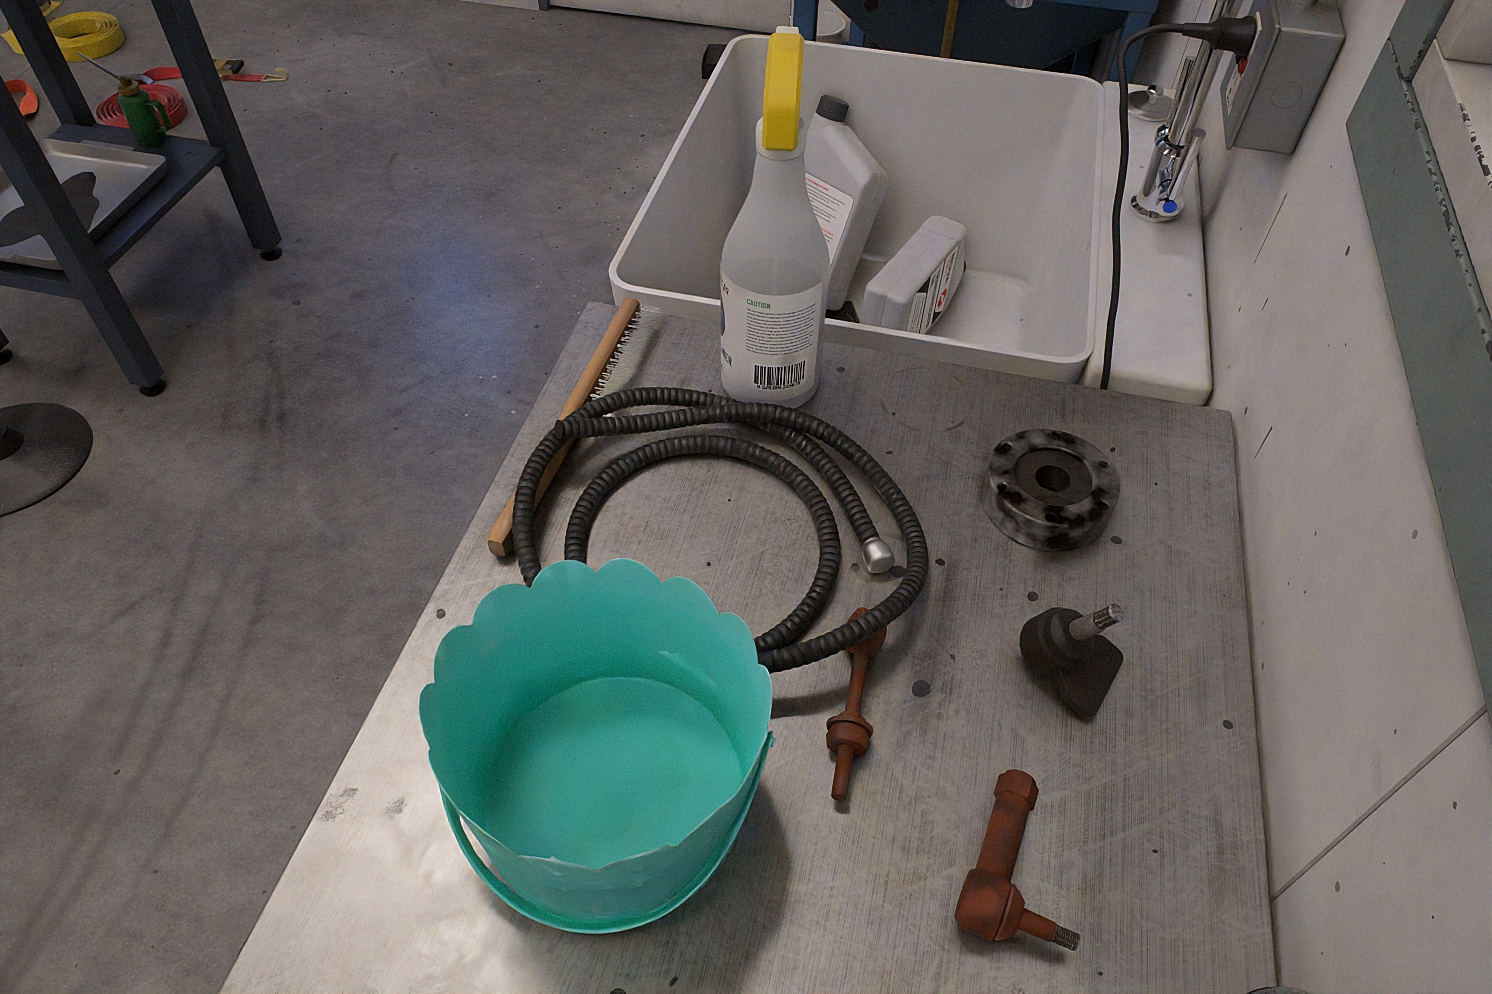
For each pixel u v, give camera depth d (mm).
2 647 1773
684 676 687
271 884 1518
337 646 1780
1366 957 517
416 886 626
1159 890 628
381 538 1932
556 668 690
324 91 2971
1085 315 1049
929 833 650
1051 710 706
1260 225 935
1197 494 832
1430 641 515
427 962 598
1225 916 619
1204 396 980
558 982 592
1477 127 571
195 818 1582
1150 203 1131
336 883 627
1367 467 623
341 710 1702
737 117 1468
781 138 696
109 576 1871
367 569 1886
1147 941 609
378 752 682
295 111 2900
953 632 746
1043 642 695
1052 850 644
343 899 621
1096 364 991
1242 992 591
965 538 801
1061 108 1373
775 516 814
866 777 674
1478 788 453
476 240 2524
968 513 818
